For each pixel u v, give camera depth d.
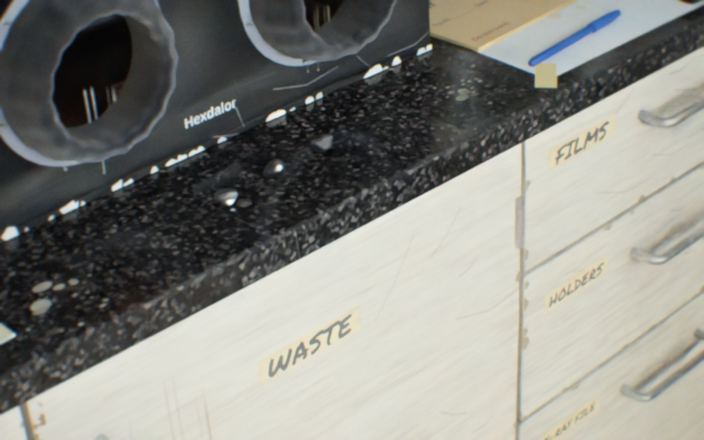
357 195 1.057
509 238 1.253
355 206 1.057
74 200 1.056
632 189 1.371
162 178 1.093
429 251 1.180
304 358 1.116
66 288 0.965
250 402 1.091
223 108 1.127
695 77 1.383
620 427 1.532
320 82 1.193
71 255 1.002
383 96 1.198
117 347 0.940
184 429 1.050
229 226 1.026
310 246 1.038
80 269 0.985
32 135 0.975
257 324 1.065
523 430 1.388
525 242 1.274
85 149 0.986
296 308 1.090
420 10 1.248
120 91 1.059
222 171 1.098
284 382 1.111
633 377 1.511
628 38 1.282
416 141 1.125
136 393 1.002
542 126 1.186
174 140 1.104
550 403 1.408
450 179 1.125
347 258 1.110
